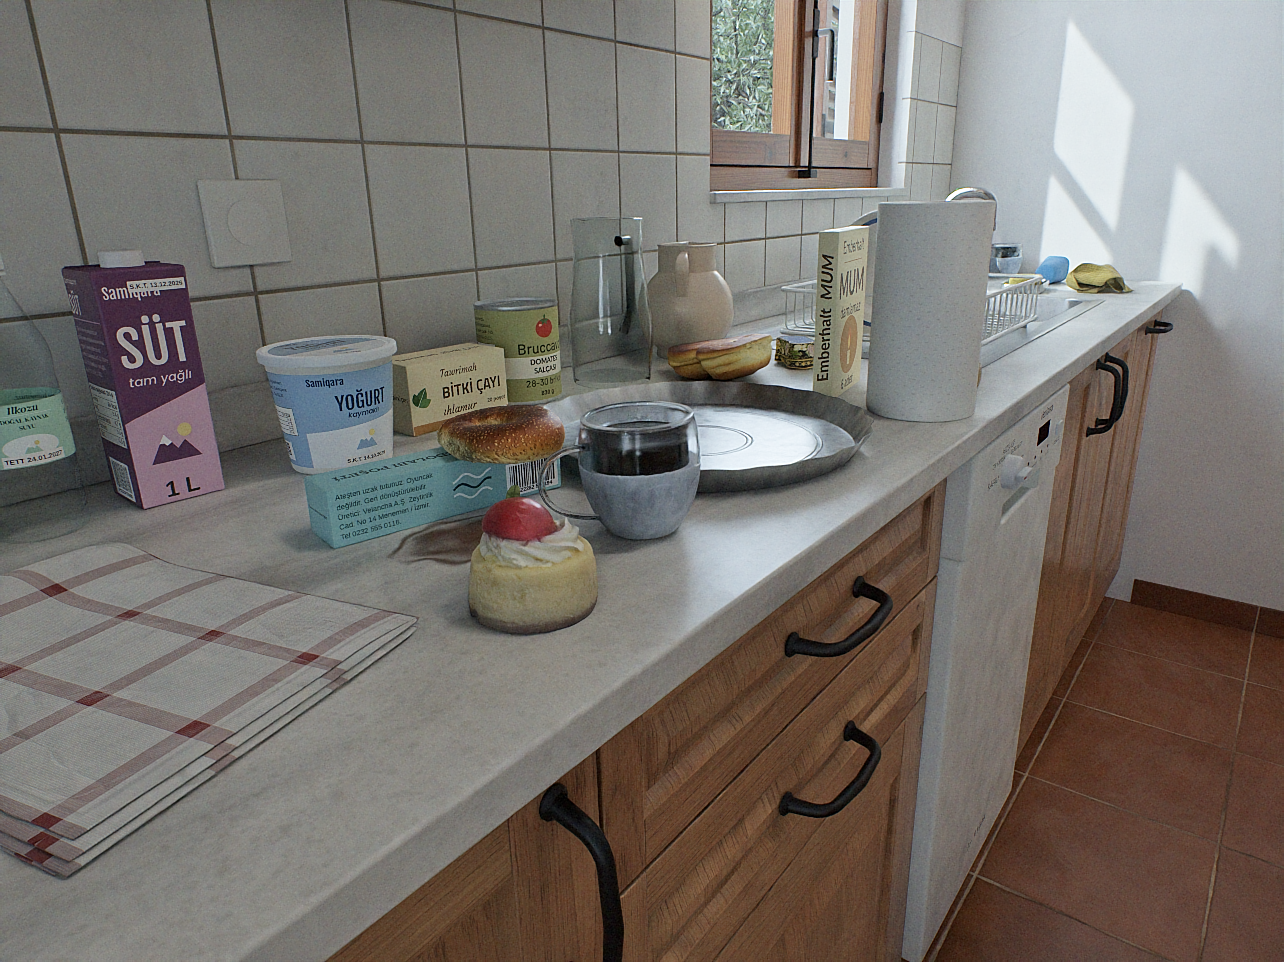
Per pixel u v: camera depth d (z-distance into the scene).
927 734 1.048
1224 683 2.022
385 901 0.333
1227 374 2.141
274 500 0.715
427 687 0.437
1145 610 2.375
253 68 0.832
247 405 0.864
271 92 0.850
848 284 1.003
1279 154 1.968
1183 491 2.269
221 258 0.830
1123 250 2.207
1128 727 1.867
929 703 1.035
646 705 0.461
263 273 0.876
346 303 0.958
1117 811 1.618
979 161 2.360
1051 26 2.173
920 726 1.032
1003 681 1.264
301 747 0.391
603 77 1.224
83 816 0.339
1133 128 2.125
